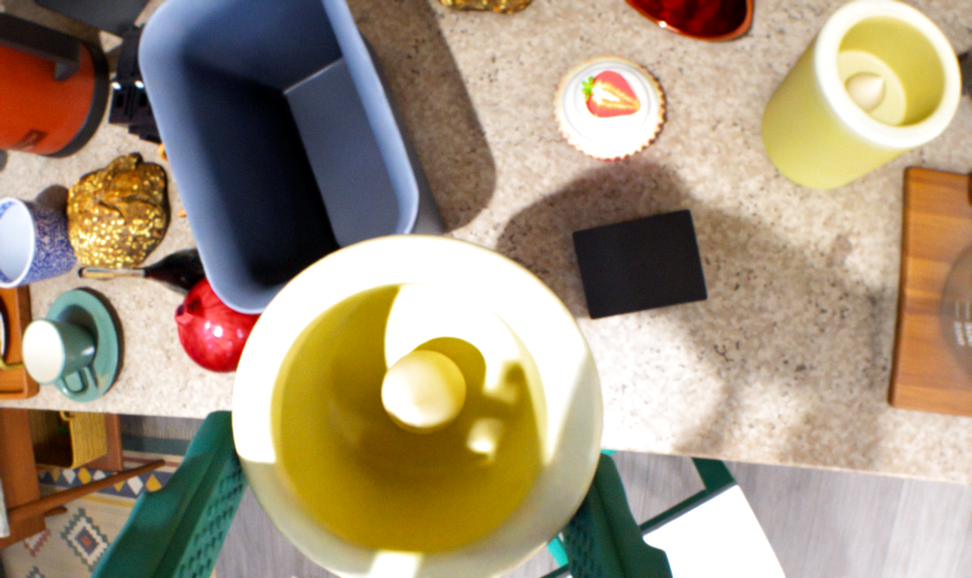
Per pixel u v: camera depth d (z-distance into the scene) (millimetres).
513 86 373
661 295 344
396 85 400
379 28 391
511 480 138
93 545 1905
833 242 327
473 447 171
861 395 344
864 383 341
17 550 2086
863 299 328
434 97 393
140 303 528
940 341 302
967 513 995
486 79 378
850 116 212
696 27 313
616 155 331
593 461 119
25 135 443
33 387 594
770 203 336
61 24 482
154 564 99
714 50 319
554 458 120
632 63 310
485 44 370
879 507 1072
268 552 1648
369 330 164
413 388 140
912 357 313
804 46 296
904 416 335
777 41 302
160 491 115
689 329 377
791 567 1174
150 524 107
